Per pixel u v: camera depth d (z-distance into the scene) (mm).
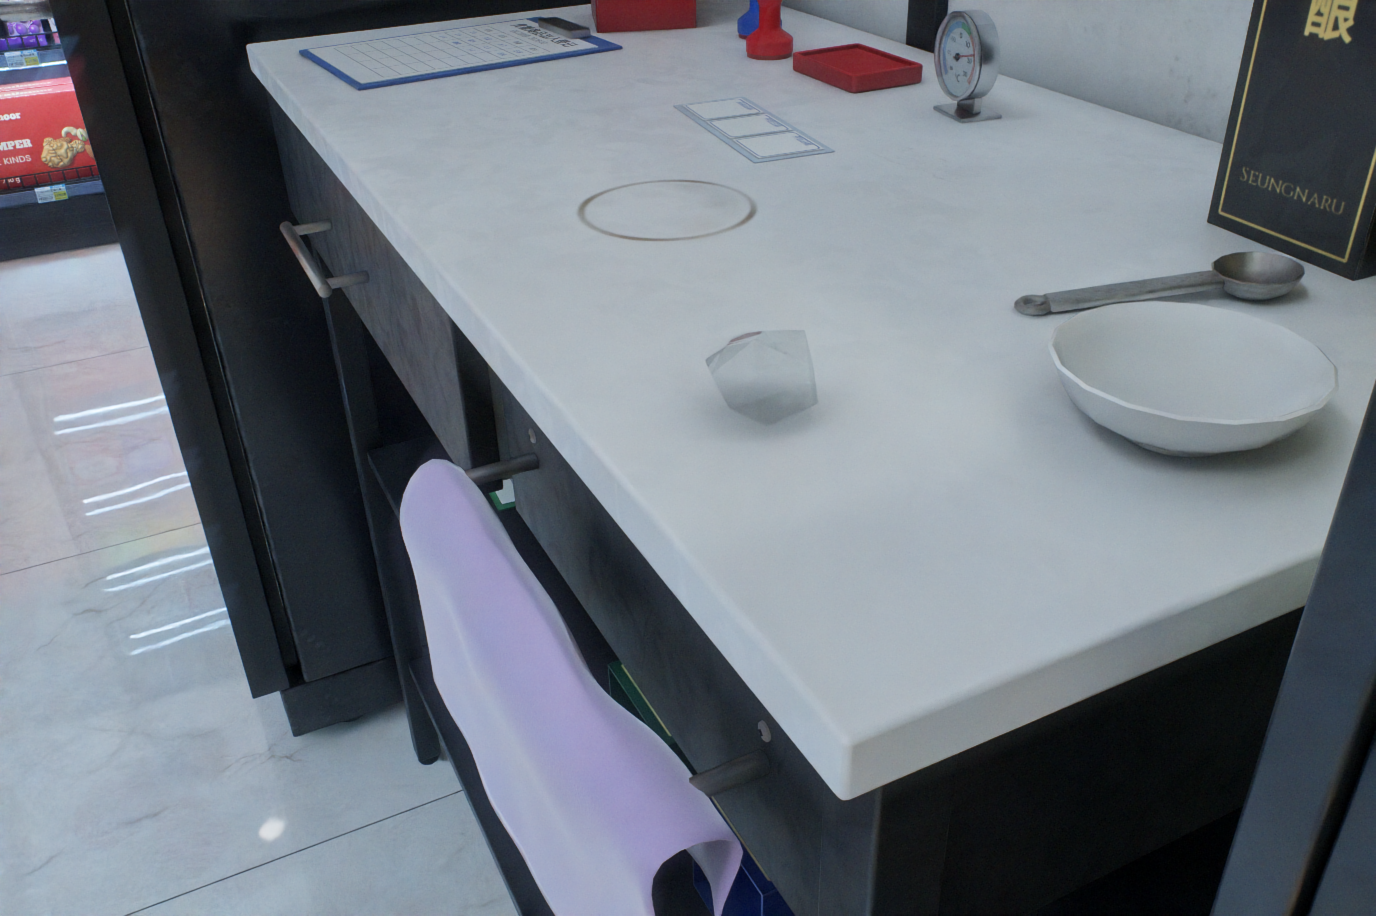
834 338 524
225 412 1308
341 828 1447
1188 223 634
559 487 587
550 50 1012
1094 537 390
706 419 464
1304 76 560
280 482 1363
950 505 408
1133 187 685
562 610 1037
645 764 416
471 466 679
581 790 422
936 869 384
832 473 428
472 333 575
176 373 1251
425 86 931
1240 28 739
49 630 1789
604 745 423
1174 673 409
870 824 359
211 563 1926
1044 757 396
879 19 1067
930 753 334
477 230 652
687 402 477
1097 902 766
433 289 629
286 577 1423
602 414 470
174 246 1204
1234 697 437
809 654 344
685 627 471
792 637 351
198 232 1197
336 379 1336
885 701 327
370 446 1282
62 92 2974
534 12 1176
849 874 383
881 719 321
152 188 1158
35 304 2856
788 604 364
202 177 1175
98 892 1375
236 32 1129
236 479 1350
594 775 416
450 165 754
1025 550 385
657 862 381
